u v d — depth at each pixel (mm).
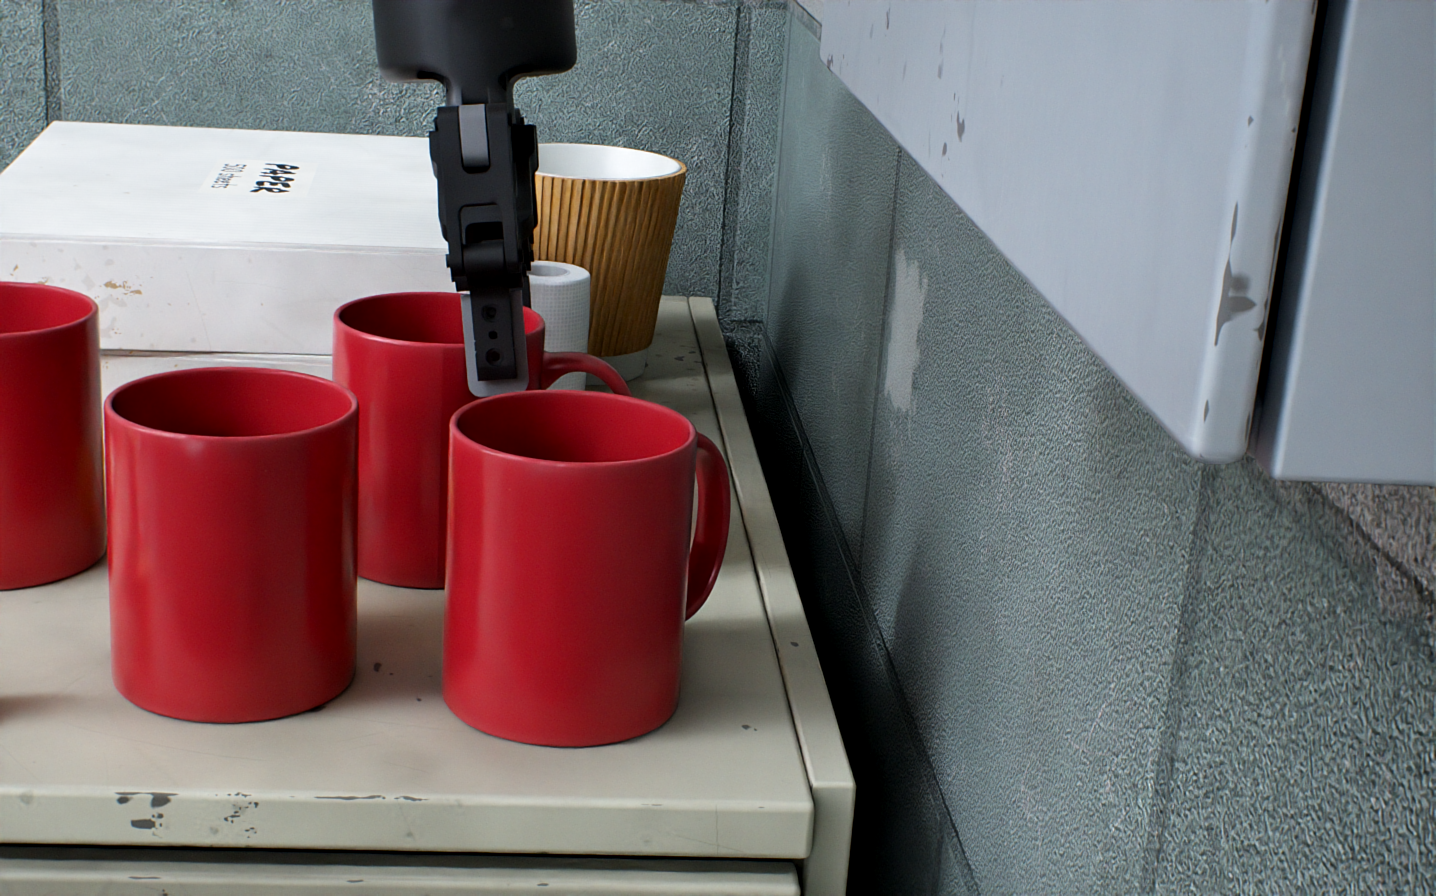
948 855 669
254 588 639
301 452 634
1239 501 409
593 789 628
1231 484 414
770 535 854
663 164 1070
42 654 692
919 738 726
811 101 1088
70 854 619
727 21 1214
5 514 732
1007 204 262
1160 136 198
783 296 1176
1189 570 438
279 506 635
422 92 1212
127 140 1064
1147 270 201
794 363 1114
